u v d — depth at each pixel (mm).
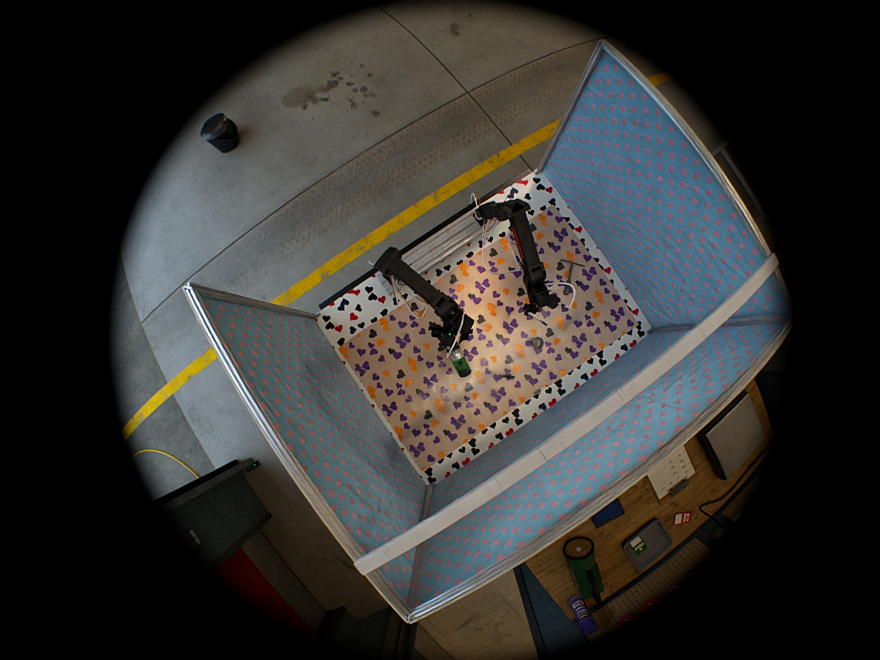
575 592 1195
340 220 2176
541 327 1424
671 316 1246
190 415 2115
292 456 664
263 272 2160
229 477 1867
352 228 2174
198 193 2189
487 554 731
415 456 1398
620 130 907
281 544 2075
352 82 2227
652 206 995
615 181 1078
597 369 1417
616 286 1433
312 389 991
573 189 1332
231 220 2178
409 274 956
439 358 1415
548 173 1419
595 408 642
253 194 2186
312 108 2217
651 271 1202
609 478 717
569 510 703
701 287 1003
